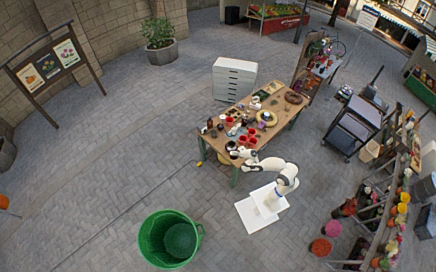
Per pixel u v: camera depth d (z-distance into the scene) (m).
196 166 2.758
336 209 2.096
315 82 3.402
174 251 2.031
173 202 2.432
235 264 1.941
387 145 2.592
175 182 2.608
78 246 1.970
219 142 2.036
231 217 2.303
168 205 2.407
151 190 2.535
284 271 1.842
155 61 4.488
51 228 2.064
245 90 3.181
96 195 2.468
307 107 3.451
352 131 2.288
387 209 1.311
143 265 1.913
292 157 2.812
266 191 1.798
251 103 2.337
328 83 4.106
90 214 2.276
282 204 1.708
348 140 2.763
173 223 2.170
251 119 2.163
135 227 2.211
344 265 1.747
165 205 2.407
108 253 1.965
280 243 2.063
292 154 2.849
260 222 2.234
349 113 2.111
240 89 3.198
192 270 1.902
